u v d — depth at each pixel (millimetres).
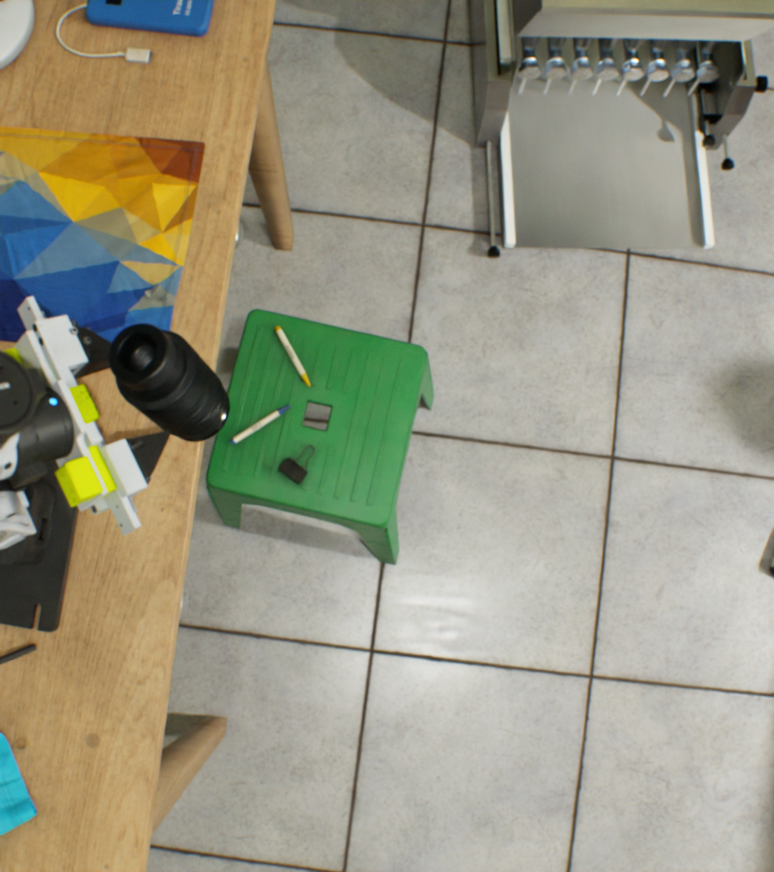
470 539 1628
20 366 570
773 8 1254
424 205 1711
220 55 957
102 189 935
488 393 1663
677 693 1592
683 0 1254
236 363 1210
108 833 852
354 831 1562
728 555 1625
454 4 1767
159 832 1560
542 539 1628
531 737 1583
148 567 886
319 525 1631
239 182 937
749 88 1535
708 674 1597
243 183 945
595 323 1681
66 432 668
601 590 1617
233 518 1497
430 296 1686
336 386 1205
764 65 1752
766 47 1758
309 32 1758
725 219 1708
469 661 1602
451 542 1627
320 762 1577
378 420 1199
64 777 859
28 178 937
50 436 656
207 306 920
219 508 1409
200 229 931
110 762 861
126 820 854
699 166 1675
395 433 1197
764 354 1674
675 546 1627
